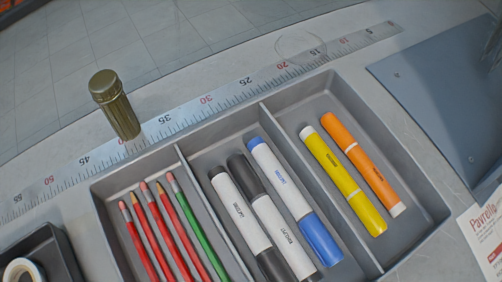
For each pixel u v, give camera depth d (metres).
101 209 0.273
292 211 0.274
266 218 0.268
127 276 0.241
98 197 0.282
